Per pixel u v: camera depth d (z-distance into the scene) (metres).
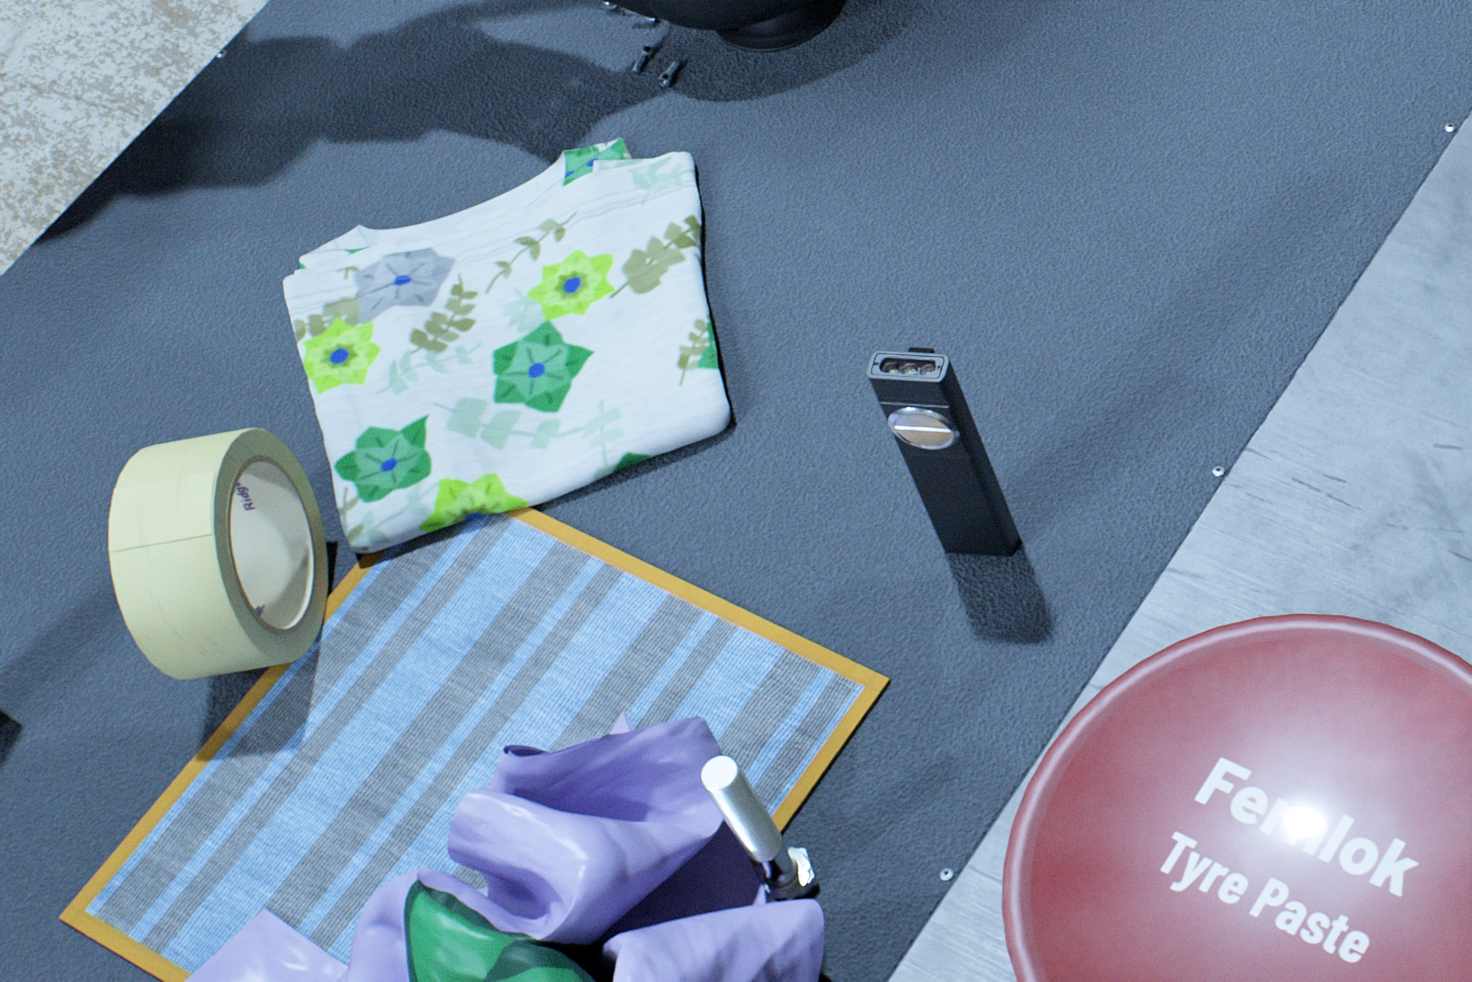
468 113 1.529
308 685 1.322
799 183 1.470
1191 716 1.154
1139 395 1.364
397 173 1.510
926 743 1.266
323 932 1.244
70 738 1.324
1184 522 1.318
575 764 1.177
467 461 1.366
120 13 2.819
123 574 1.256
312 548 1.343
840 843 1.241
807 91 1.508
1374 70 1.467
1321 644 1.166
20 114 2.752
